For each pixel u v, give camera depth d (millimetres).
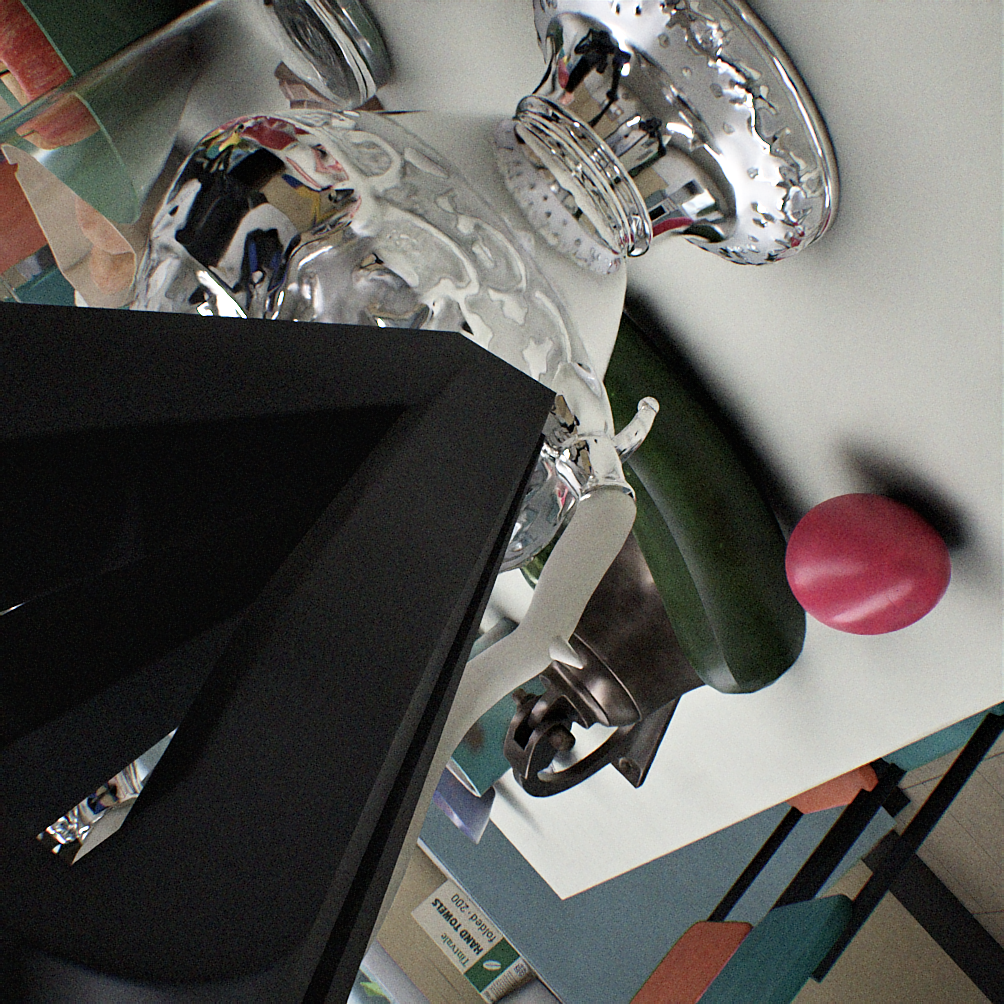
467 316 355
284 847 75
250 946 70
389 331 136
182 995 69
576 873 2002
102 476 107
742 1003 1459
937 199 376
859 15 351
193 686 130
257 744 79
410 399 127
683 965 2068
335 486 137
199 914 71
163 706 128
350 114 387
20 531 104
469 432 122
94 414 104
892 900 3799
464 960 3532
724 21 383
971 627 528
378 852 115
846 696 682
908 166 377
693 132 398
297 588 89
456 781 1955
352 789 78
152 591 127
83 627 124
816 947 1371
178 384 111
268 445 117
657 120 399
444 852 3472
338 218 353
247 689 81
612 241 399
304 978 84
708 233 427
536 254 375
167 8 737
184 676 128
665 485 563
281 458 119
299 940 71
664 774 1116
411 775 120
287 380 119
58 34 676
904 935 3781
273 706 81
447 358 136
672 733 1006
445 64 561
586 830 1646
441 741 334
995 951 3777
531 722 696
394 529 101
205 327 117
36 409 101
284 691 82
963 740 1553
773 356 510
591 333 388
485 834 3484
